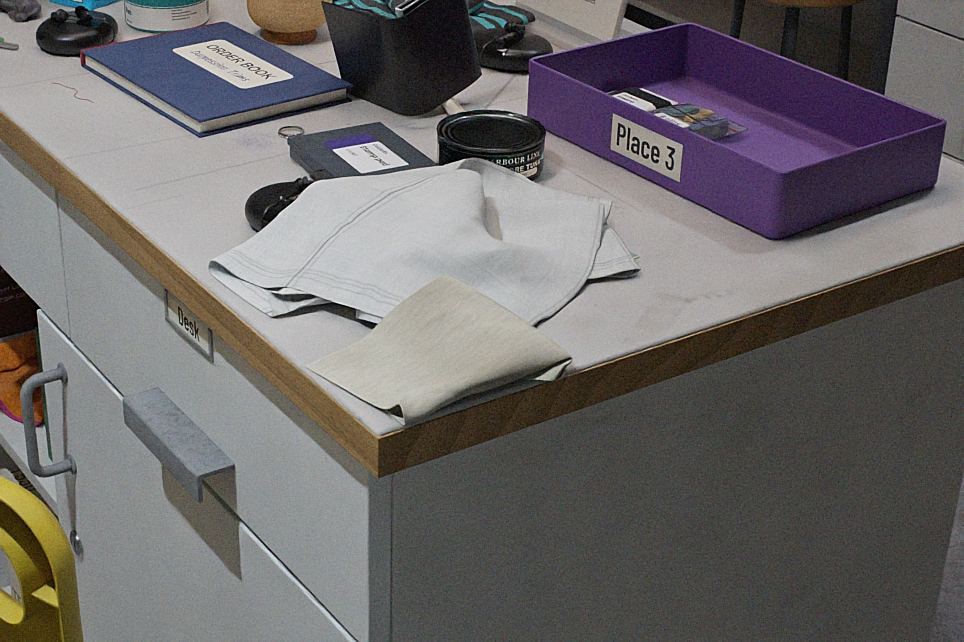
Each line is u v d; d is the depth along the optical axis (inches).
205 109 53.79
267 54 58.69
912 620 57.68
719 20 153.93
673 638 49.90
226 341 43.90
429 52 54.31
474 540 43.07
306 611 45.26
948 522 56.40
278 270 44.46
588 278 44.91
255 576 47.74
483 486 42.44
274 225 45.61
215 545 49.80
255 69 57.28
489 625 44.78
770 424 48.36
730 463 48.02
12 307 79.93
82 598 63.06
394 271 42.81
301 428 42.57
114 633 60.72
